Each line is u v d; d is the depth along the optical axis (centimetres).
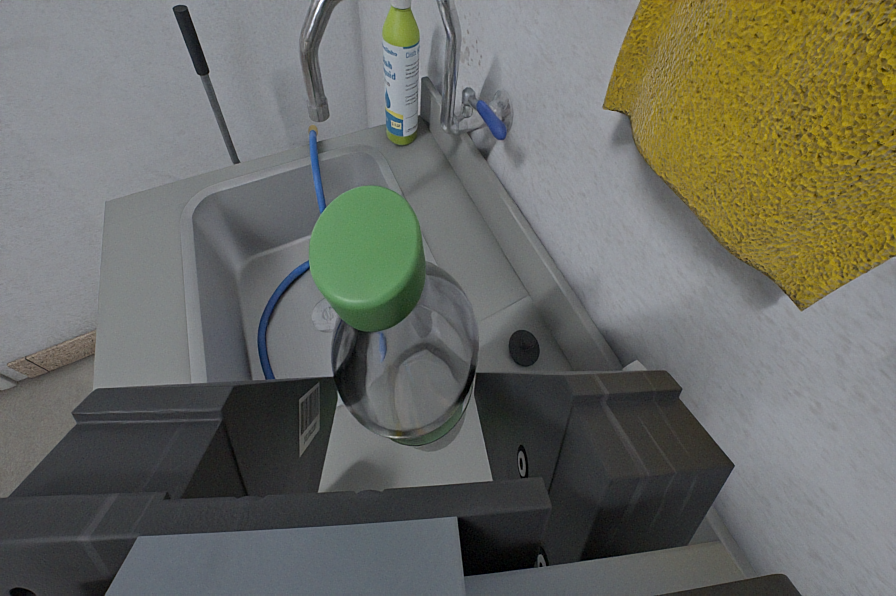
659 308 34.1
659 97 22.2
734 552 30.7
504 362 45.4
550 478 7.3
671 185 22.7
